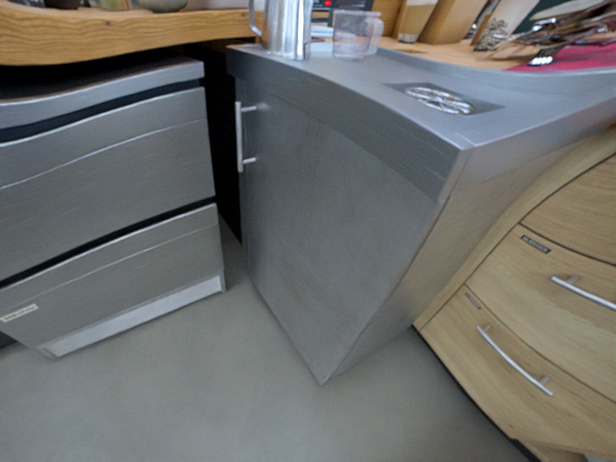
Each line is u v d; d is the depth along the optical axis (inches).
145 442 30.61
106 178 21.94
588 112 10.87
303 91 13.90
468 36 32.34
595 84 13.58
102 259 27.76
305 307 27.27
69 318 30.98
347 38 29.63
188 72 18.74
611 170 15.26
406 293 18.39
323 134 15.28
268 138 21.22
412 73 18.02
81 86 16.64
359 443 30.70
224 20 19.60
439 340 32.81
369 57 21.28
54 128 17.59
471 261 25.07
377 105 10.12
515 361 23.39
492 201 14.78
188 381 36.31
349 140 13.63
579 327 18.67
